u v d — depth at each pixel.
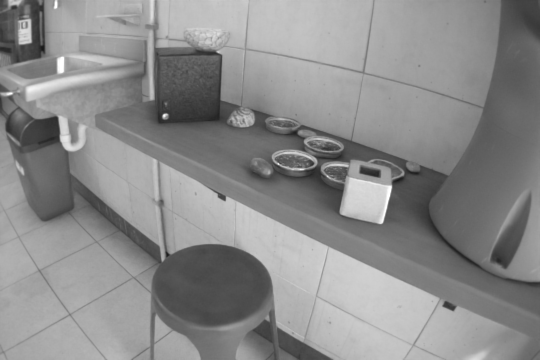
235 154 0.586
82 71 0.889
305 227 0.447
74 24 1.302
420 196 0.509
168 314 0.681
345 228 0.418
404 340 0.779
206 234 1.137
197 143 0.615
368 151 0.656
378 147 0.673
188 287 0.760
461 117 0.549
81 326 1.062
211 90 0.700
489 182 0.357
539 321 0.278
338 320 0.898
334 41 0.652
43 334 0.984
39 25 1.512
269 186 0.497
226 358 0.701
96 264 1.366
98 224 1.620
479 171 0.374
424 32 0.538
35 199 1.491
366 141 0.685
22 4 1.368
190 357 1.035
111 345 1.019
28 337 0.951
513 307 0.298
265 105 0.812
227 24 0.797
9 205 1.638
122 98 1.049
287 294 0.990
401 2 0.542
